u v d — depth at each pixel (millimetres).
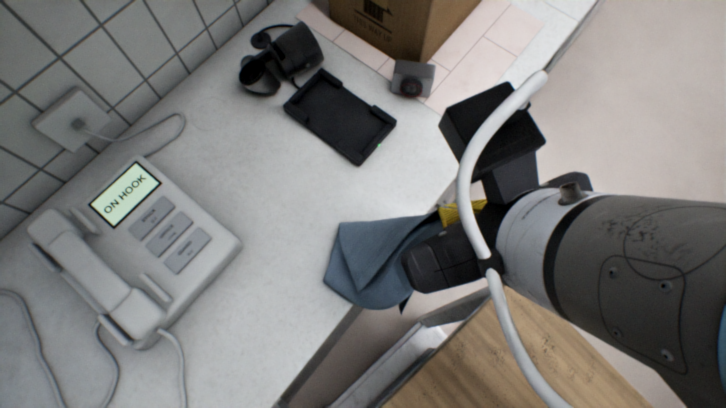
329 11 649
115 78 533
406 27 560
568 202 179
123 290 451
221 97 617
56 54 454
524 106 196
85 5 447
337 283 512
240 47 649
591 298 146
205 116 606
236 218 554
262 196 565
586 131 1623
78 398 479
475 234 204
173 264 492
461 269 247
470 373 494
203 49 626
